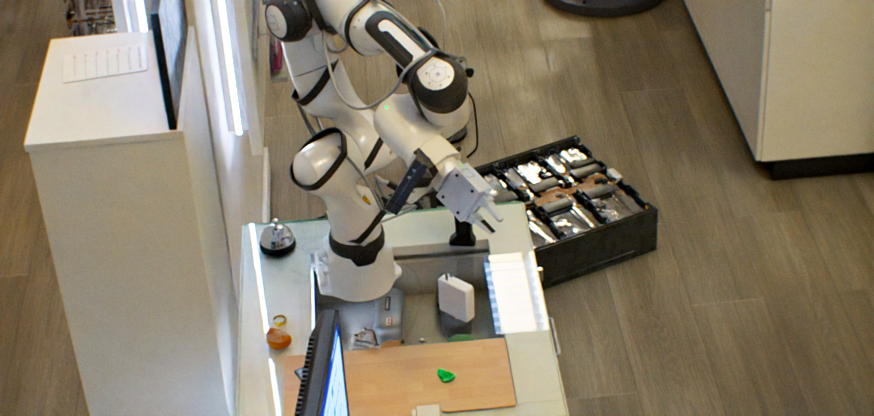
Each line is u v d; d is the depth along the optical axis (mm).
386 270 3494
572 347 4748
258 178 5237
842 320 4753
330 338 2714
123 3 3782
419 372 3275
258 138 4218
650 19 6383
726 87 5676
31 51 6526
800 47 5086
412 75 2925
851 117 5247
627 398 4544
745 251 5074
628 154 5584
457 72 2912
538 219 5060
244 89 4133
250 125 4195
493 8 6544
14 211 5554
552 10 6497
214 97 3964
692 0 6128
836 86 5176
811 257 5022
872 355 4610
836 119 5249
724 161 5507
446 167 2935
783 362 4618
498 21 6449
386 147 3334
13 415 4658
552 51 6219
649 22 6363
